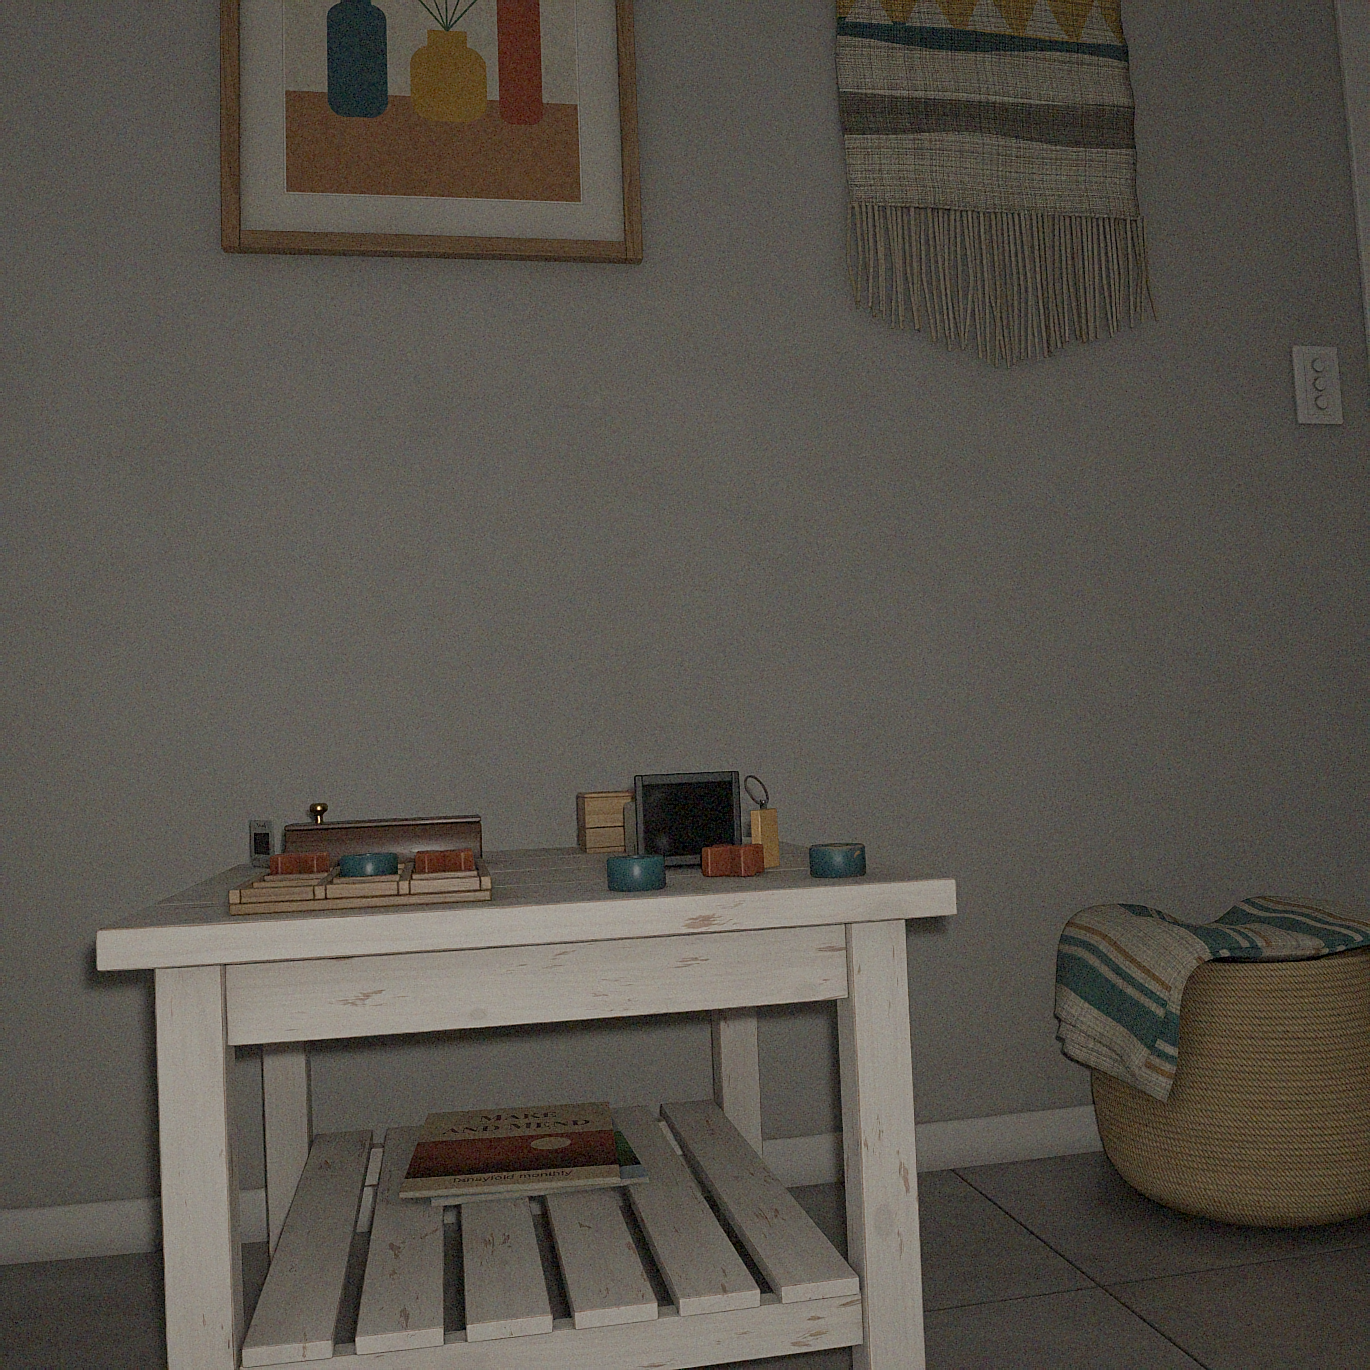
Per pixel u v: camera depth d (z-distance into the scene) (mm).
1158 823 1735
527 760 1577
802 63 1707
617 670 1606
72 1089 1453
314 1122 1501
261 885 936
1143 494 1762
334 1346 877
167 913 907
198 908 935
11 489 1482
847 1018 962
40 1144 1442
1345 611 1813
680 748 1615
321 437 1554
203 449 1527
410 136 1587
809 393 1678
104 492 1502
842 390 1687
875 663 1671
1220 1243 1343
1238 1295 1213
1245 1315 1170
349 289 1572
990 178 1732
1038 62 1756
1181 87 1818
